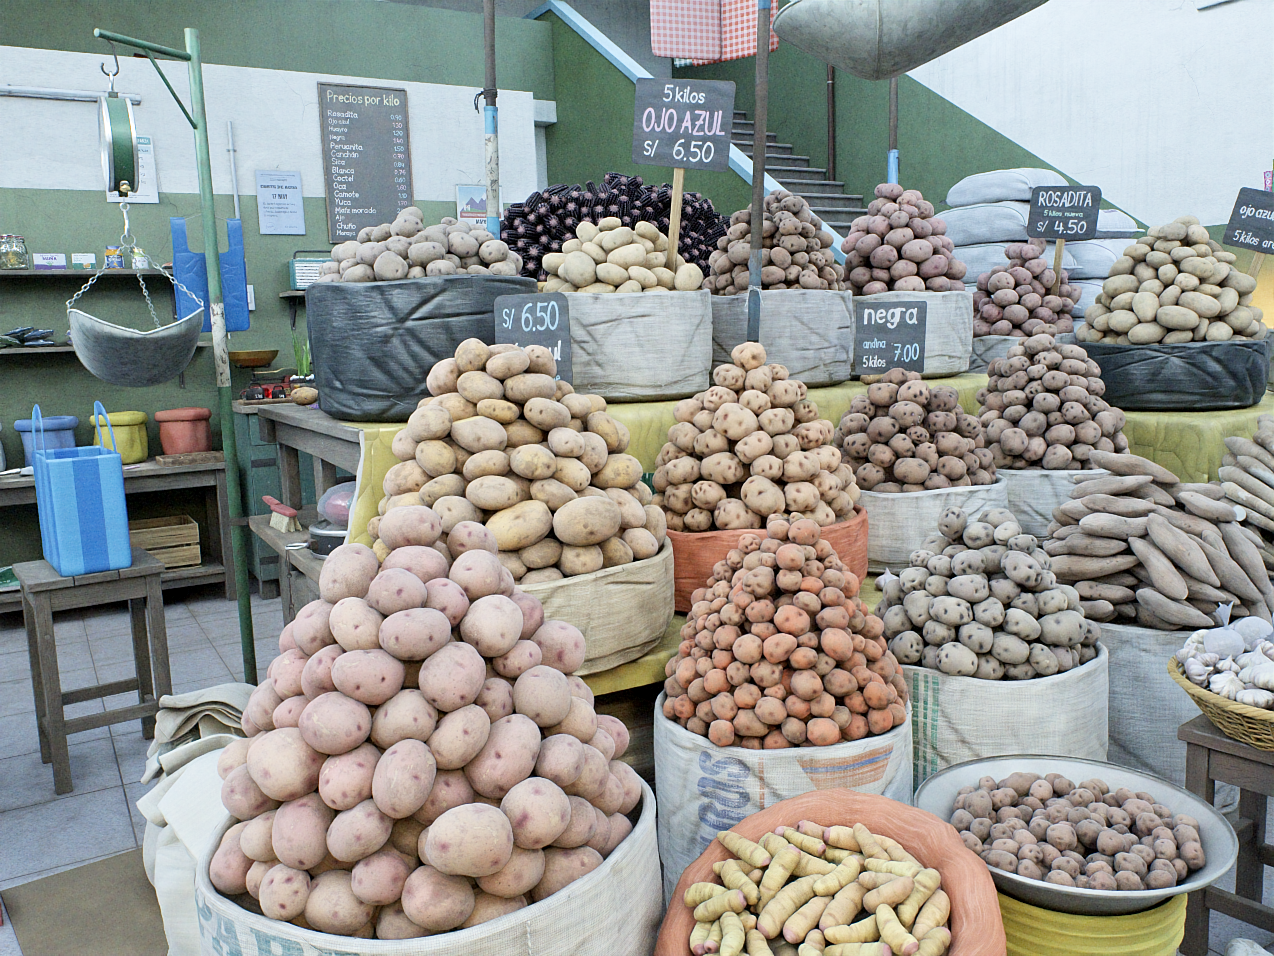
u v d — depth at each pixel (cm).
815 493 226.7
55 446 444.9
